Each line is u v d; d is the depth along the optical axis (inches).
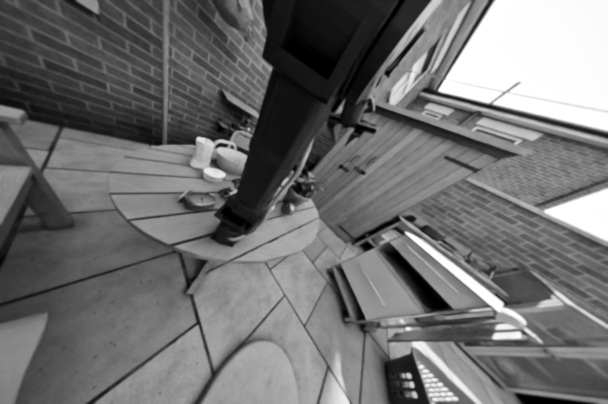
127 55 33.75
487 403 39.21
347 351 29.98
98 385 14.13
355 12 2.16
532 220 51.00
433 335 25.04
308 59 3.05
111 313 17.93
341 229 75.68
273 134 4.27
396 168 56.96
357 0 2.08
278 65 2.98
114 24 29.88
